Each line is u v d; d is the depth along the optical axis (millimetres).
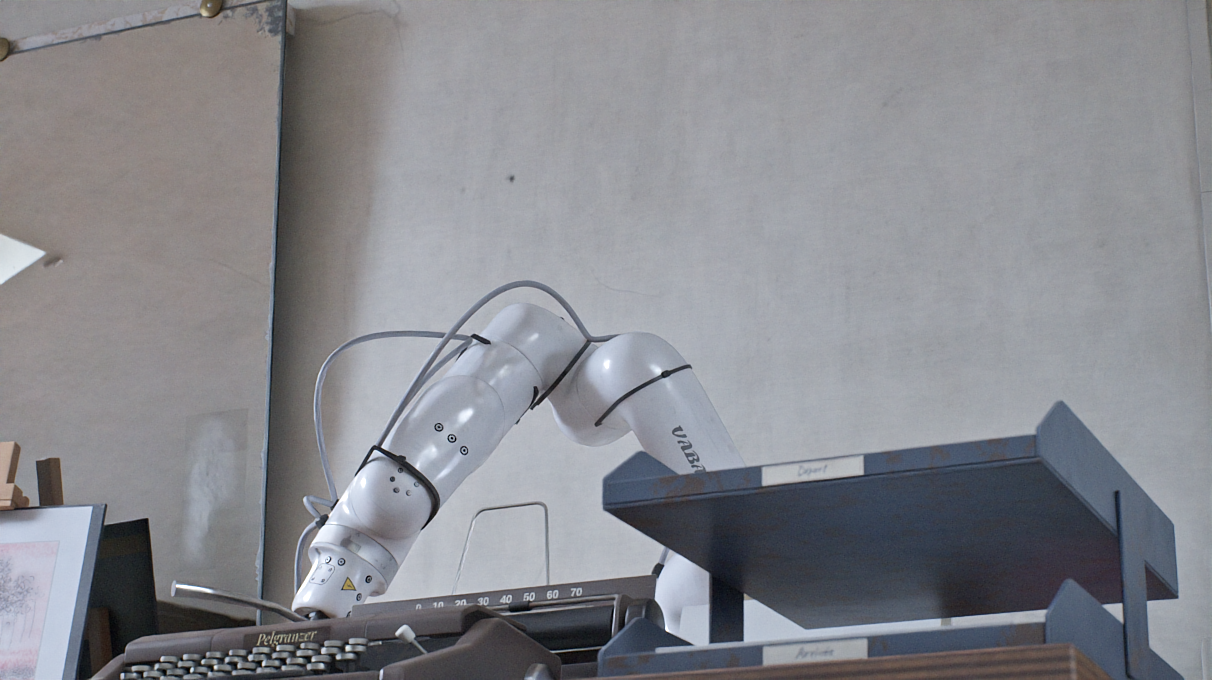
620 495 1378
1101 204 2362
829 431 2402
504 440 2557
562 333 2193
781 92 2558
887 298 2425
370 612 1794
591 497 2490
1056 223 2375
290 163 2804
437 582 2533
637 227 2576
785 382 2441
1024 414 2322
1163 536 1538
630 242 2574
